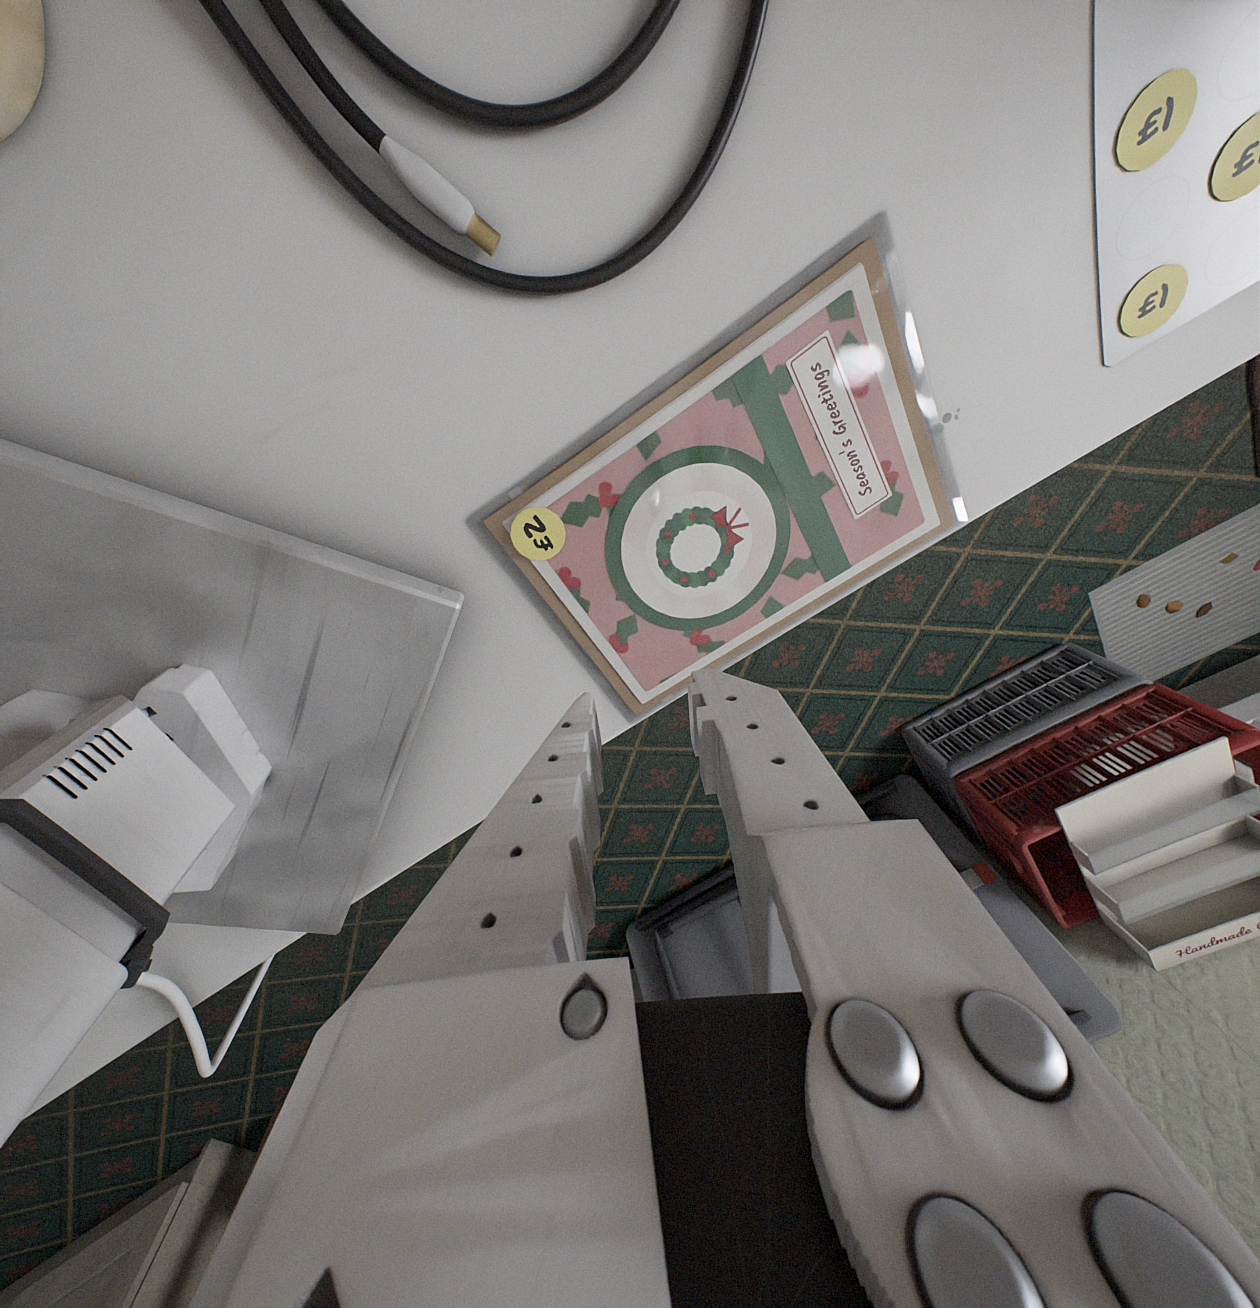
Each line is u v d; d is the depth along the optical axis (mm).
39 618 175
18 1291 1615
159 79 143
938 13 157
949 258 182
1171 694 1030
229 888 233
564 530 199
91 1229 1618
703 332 180
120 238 153
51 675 183
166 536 169
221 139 148
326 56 144
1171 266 193
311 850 231
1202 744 952
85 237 153
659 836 1331
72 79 142
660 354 181
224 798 172
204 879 210
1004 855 1157
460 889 69
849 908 50
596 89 148
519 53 148
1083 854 957
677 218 162
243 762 196
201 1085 1457
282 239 157
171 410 170
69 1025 120
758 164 164
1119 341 202
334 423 177
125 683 188
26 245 152
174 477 178
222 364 167
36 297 157
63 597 173
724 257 172
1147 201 184
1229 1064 930
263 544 174
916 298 186
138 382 167
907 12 156
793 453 199
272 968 1324
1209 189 186
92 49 140
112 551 169
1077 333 199
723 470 197
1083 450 220
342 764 214
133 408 169
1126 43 167
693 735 111
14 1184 1487
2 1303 1618
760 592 223
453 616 193
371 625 190
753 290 177
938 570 1101
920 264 182
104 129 145
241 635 186
